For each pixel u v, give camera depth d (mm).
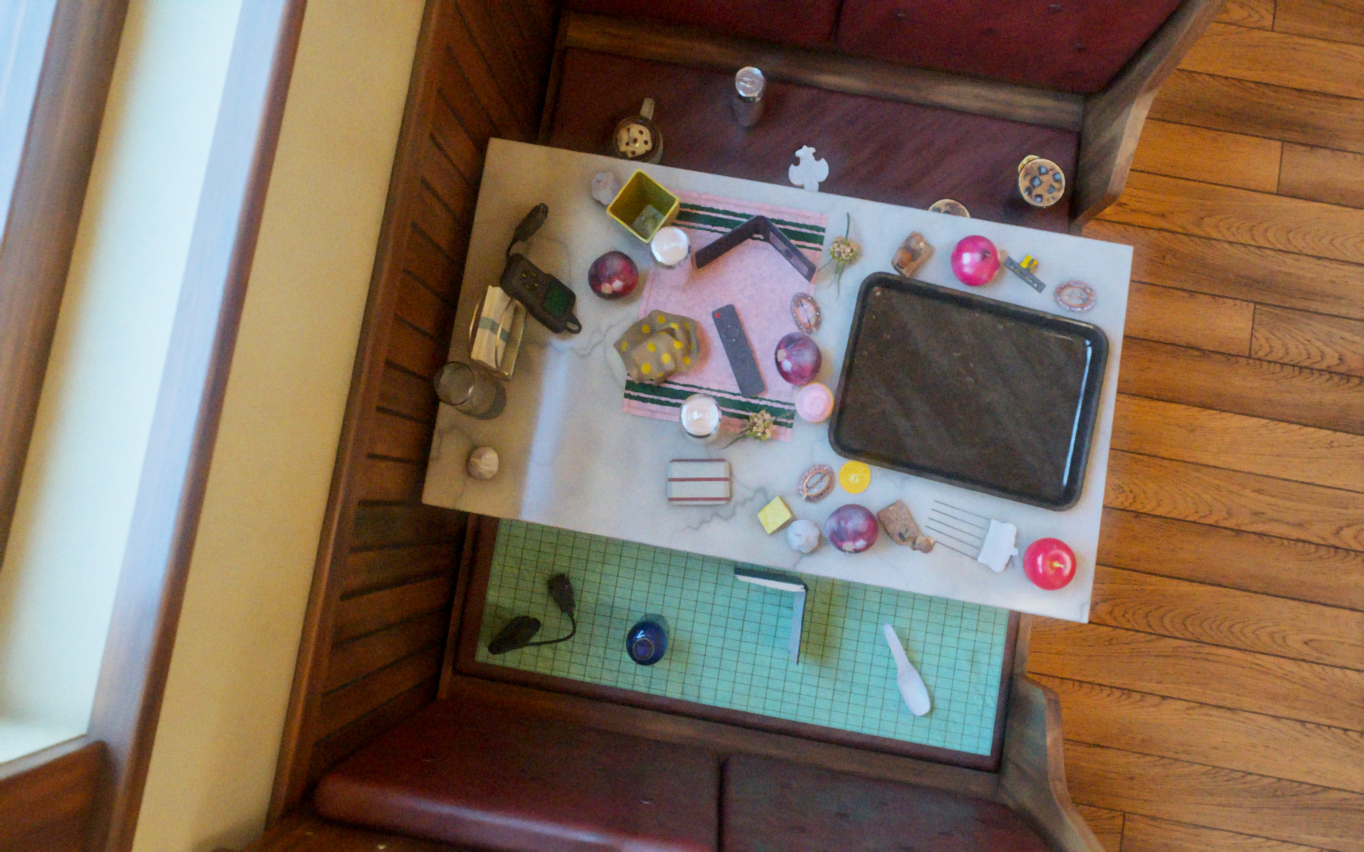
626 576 1757
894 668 1734
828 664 1736
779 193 1538
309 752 1211
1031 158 1817
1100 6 1459
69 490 805
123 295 821
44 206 781
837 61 1880
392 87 1197
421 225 1365
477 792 1199
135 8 845
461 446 1508
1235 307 2266
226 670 1007
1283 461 2230
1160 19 1467
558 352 1520
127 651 792
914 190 1817
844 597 1747
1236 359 2254
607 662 1743
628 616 1750
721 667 1739
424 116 1263
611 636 1747
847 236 1499
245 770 1087
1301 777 2162
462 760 1318
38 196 773
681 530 1491
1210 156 2301
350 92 1083
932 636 1738
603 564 1759
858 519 1415
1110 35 1532
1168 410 2245
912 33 1637
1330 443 2232
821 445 1500
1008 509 1486
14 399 781
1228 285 2271
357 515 1296
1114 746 2175
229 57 839
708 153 1830
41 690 790
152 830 911
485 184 1547
